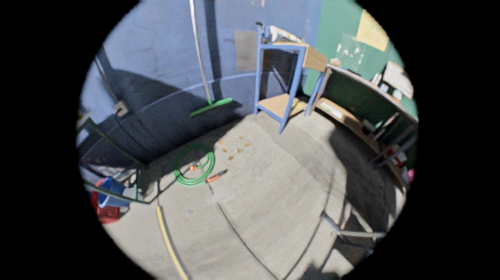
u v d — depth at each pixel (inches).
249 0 9.89
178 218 14.42
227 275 5.90
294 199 19.10
